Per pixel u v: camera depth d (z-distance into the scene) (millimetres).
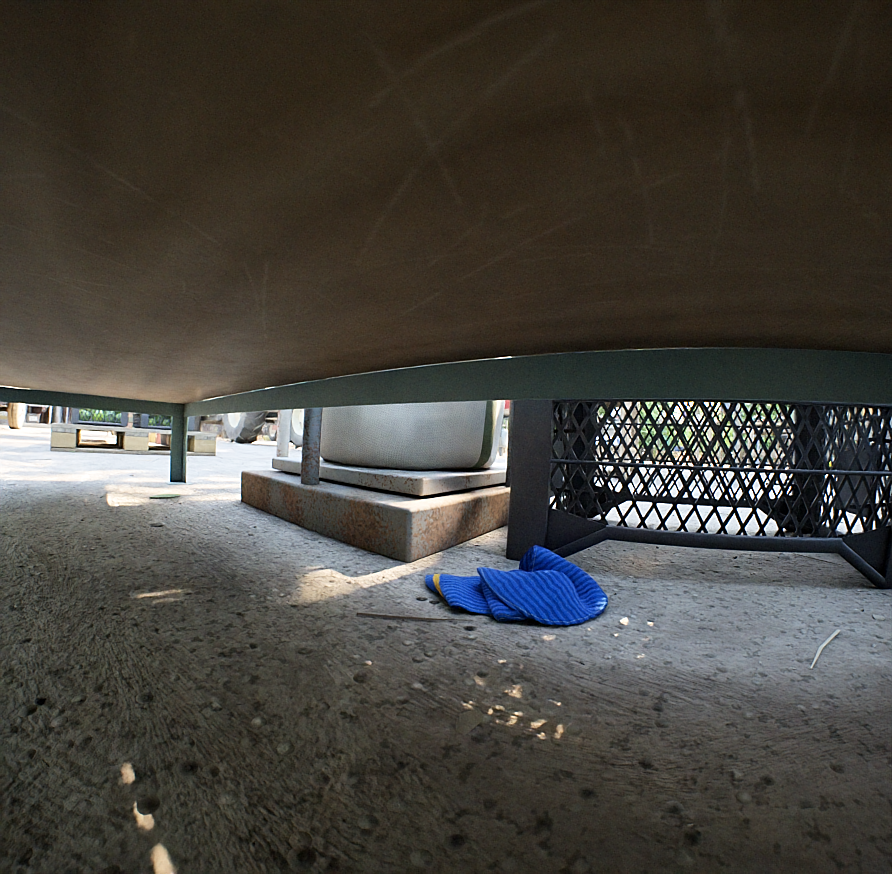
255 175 71
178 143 50
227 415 4661
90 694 84
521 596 263
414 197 89
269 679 152
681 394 205
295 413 3687
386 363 316
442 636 230
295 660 177
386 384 343
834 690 101
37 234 58
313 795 83
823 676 117
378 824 75
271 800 75
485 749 121
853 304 92
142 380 390
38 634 98
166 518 423
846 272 75
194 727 98
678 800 76
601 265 121
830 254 71
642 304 151
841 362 143
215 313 173
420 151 70
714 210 74
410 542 391
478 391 287
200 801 62
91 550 238
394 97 52
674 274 117
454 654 207
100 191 55
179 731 92
